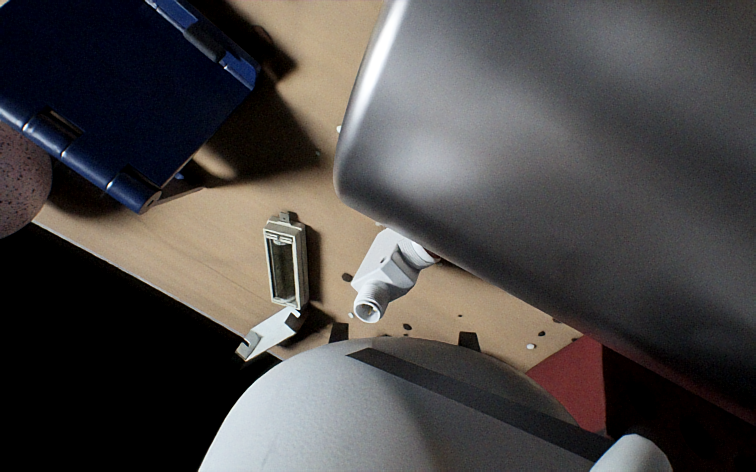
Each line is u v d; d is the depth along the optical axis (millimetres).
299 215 232
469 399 71
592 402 188
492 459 72
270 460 74
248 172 227
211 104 187
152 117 180
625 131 72
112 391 2545
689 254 77
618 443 54
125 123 177
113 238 288
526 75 72
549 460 77
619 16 68
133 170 194
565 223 81
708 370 93
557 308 101
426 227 98
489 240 91
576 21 69
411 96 78
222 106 188
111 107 176
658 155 72
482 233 90
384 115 81
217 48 176
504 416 66
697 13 67
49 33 175
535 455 76
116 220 278
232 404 1240
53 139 170
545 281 93
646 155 72
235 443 83
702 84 68
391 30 74
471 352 99
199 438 2553
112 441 2899
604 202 77
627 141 72
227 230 254
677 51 68
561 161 76
